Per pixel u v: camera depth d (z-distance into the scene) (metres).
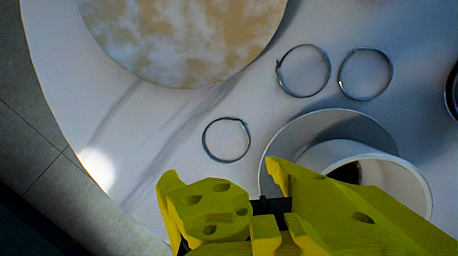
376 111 0.192
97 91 0.196
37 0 0.180
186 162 0.210
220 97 0.194
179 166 0.211
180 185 0.096
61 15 0.182
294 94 0.191
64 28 0.185
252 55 0.168
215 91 0.193
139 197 0.221
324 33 0.179
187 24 0.176
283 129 0.180
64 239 1.076
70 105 0.200
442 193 0.208
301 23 0.177
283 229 0.051
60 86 0.197
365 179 0.183
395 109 0.191
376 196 0.060
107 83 0.194
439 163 0.201
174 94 0.195
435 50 0.179
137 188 0.218
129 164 0.212
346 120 0.180
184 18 0.175
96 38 0.169
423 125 0.193
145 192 0.219
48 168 1.020
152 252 1.112
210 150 0.206
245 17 0.168
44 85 0.197
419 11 0.172
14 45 0.893
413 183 0.139
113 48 0.171
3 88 0.937
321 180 0.059
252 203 0.064
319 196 0.050
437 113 0.191
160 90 0.194
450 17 0.173
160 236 0.231
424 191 0.132
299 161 0.164
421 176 0.128
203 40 0.177
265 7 0.163
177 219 0.051
